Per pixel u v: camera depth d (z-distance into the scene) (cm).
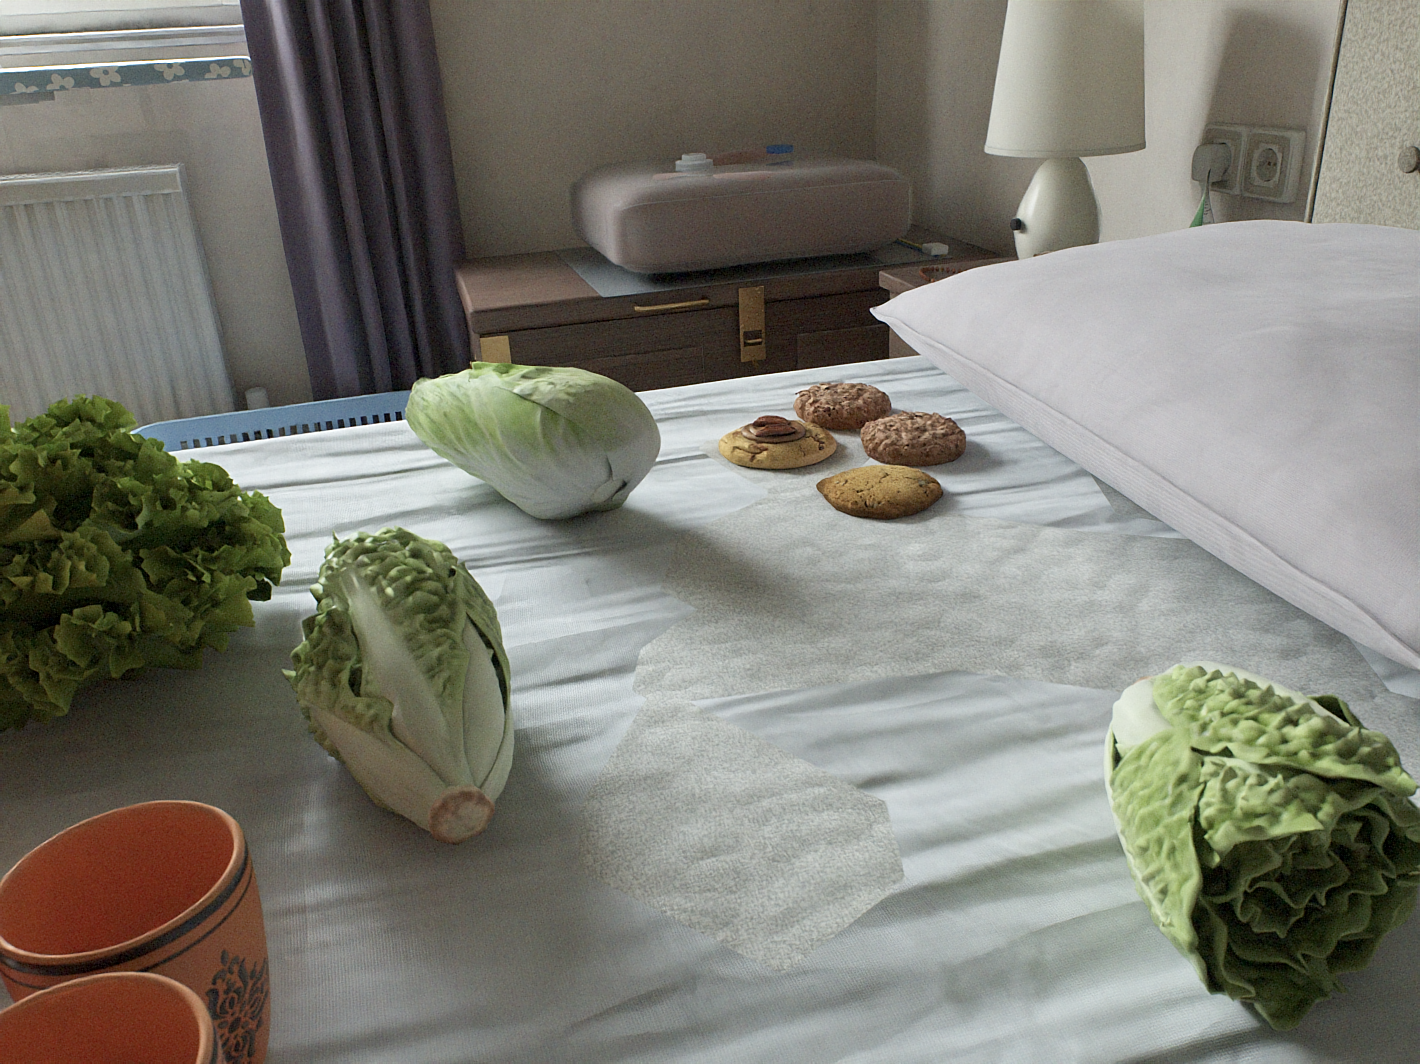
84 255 210.3
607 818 49.7
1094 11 134.1
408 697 47.5
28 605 53.4
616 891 45.6
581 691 59.5
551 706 58.3
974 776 51.3
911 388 103.9
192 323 219.3
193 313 219.0
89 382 218.4
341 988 41.7
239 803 52.2
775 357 195.8
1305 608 55.6
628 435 73.7
